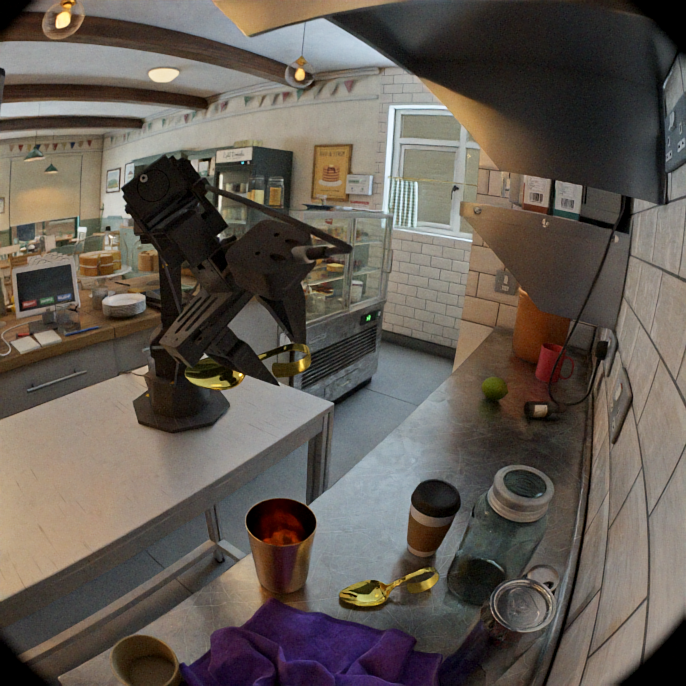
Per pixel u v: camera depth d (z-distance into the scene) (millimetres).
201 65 3214
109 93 3440
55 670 695
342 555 495
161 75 3168
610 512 393
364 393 2949
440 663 307
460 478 667
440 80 588
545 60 453
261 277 249
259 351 1955
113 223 6692
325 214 2056
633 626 166
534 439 788
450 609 401
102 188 6760
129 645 279
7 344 984
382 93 3380
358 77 3421
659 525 219
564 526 528
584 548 437
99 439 668
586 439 751
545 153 530
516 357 1264
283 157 3975
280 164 3970
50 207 5974
